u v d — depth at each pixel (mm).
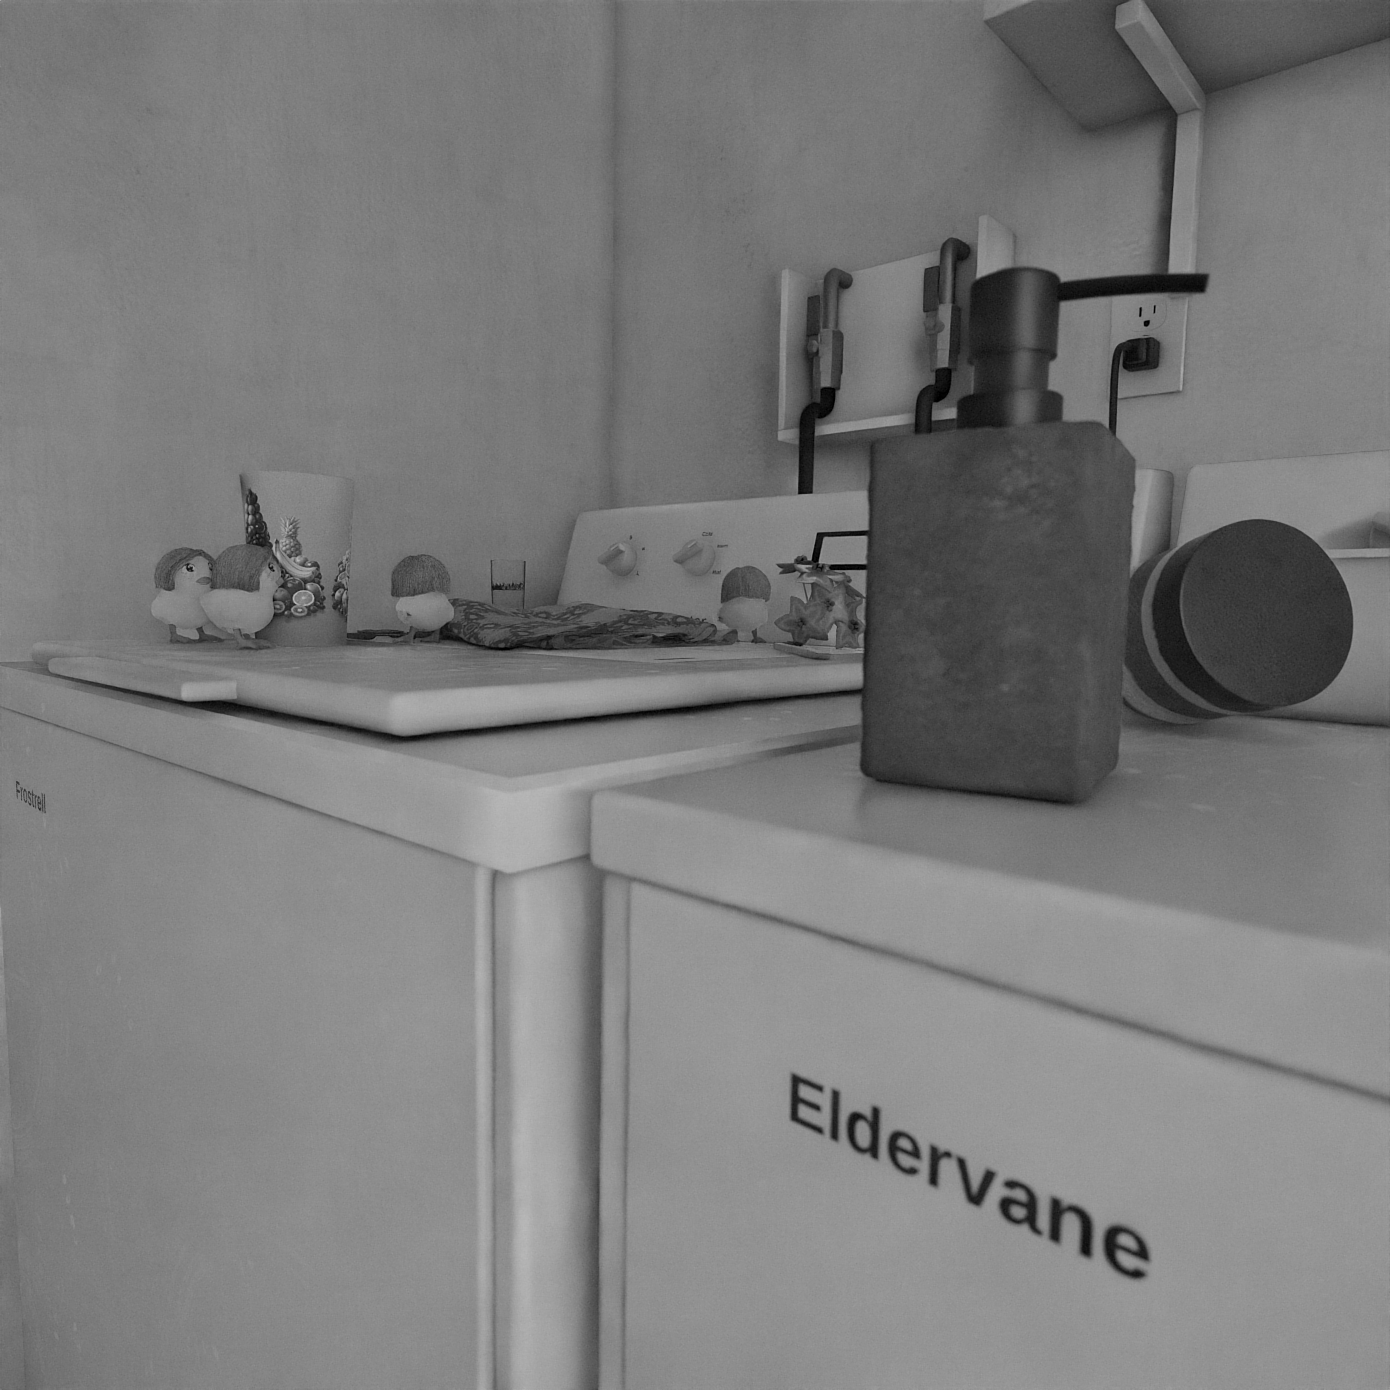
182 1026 507
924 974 218
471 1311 335
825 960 237
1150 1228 188
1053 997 197
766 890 245
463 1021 328
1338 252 825
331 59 1083
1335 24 775
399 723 369
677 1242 278
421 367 1196
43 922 679
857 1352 237
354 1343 396
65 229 905
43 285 896
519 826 304
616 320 1420
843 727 448
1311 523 664
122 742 539
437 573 748
